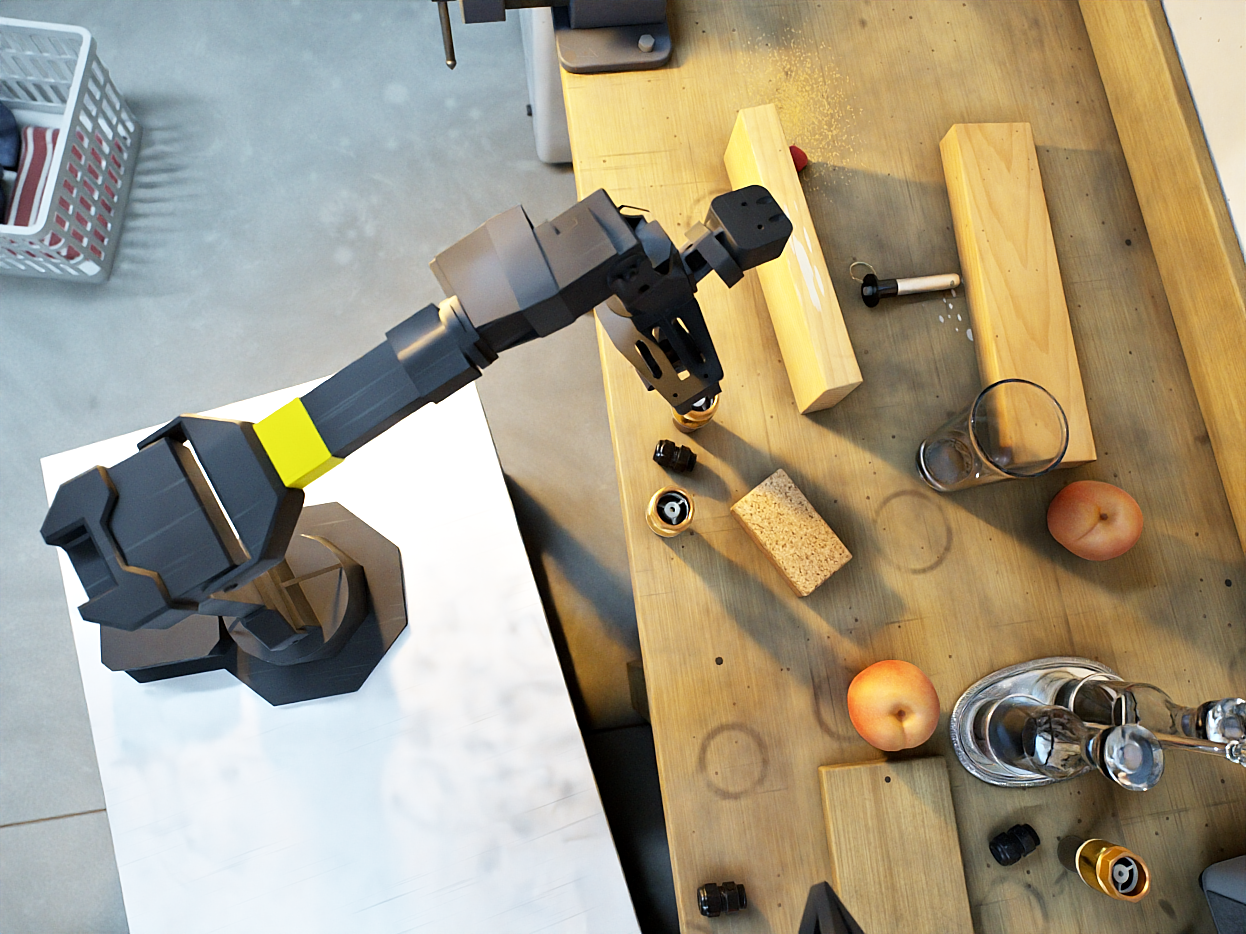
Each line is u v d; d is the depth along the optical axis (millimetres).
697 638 805
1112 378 904
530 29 1549
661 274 507
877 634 820
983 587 839
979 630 829
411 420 959
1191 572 861
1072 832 792
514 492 1729
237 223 1815
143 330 1744
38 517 1642
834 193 929
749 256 550
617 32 937
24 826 1517
